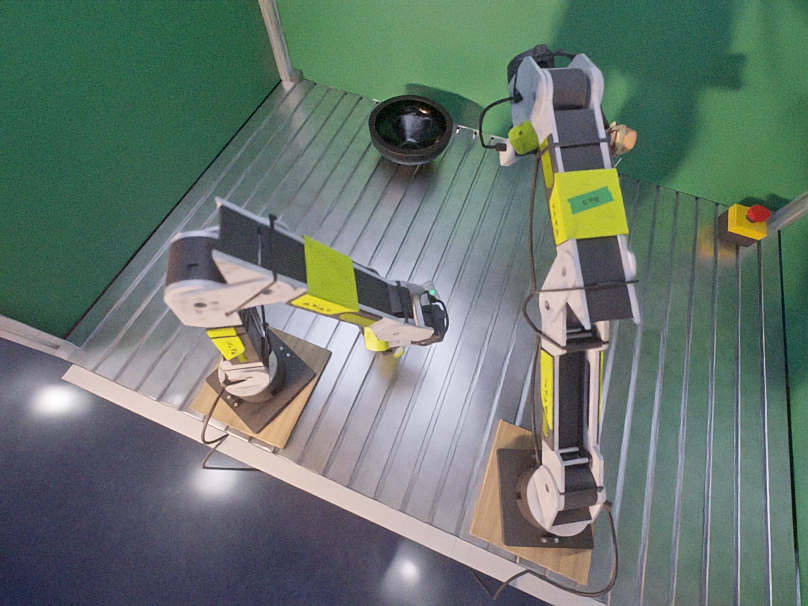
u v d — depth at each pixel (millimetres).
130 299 781
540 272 840
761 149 801
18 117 556
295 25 960
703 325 796
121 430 1344
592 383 486
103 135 679
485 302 803
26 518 1221
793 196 859
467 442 681
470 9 781
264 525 1234
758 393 737
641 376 745
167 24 719
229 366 527
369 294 460
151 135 767
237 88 944
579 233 402
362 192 929
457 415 701
